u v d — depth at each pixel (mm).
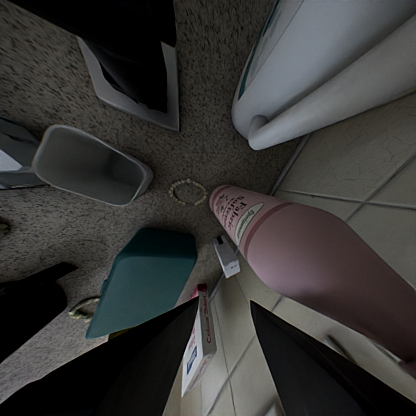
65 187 106
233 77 162
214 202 178
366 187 149
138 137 149
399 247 121
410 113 148
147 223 198
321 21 72
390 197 134
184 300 328
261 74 108
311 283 54
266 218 76
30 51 113
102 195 122
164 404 55
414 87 155
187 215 220
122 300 160
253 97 124
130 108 131
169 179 181
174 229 222
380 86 54
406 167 134
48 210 151
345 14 67
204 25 138
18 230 152
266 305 207
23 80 117
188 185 196
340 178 173
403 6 62
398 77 51
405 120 149
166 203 195
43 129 127
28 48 113
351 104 61
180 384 380
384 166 145
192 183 197
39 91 120
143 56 61
